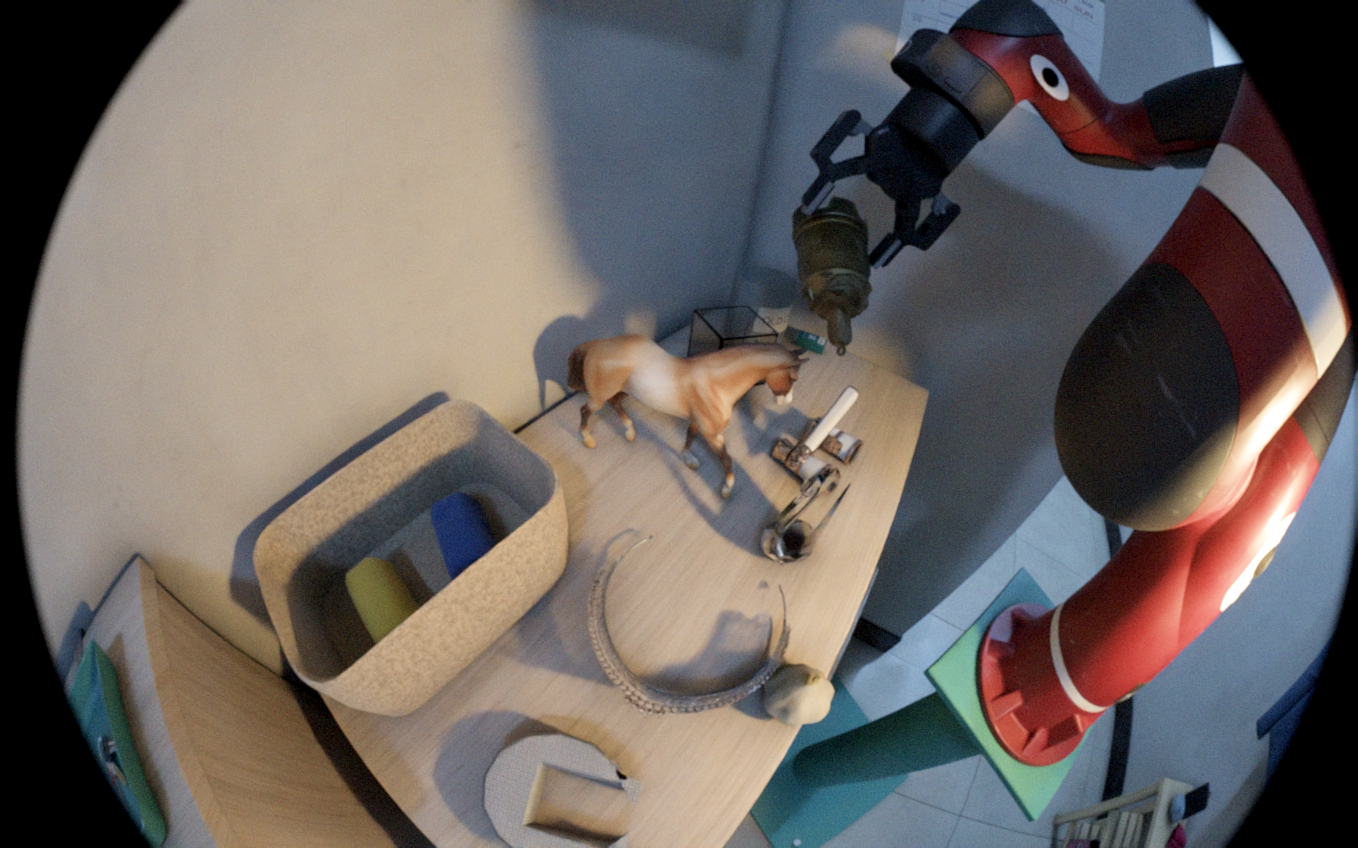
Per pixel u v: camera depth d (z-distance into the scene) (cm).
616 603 30.7
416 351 28.9
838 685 99.0
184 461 13.1
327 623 23.1
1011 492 63.6
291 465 22.0
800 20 40.2
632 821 19.0
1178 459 8.9
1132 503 12.0
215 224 10.2
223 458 16.2
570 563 32.7
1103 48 15.5
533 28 19.9
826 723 90.9
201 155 6.7
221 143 7.6
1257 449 5.1
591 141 32.2
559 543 27.4
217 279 12.0
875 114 45.0
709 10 30.8
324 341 21.3
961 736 35.7
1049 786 21.5
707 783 21.4
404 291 25.4
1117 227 31.4
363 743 18.3
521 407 43.1
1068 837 44.7
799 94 48.9
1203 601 12.2
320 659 17.6
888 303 61.5
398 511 30.0
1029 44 14.2
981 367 57.2
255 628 20.6
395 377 28.1
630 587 31.9
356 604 22.3
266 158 11.1
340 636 23.1
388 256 22.8
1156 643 15.7
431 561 29.9
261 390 17.9
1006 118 34.0
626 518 36.7
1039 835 53.9
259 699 16.3
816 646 29.5
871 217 55.3
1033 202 38.8
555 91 25.7
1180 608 14.3
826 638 30.0
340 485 24.2
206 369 13.4
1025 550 139.1
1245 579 8.6
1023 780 23.0
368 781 22.6
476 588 21.4
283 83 8.8
